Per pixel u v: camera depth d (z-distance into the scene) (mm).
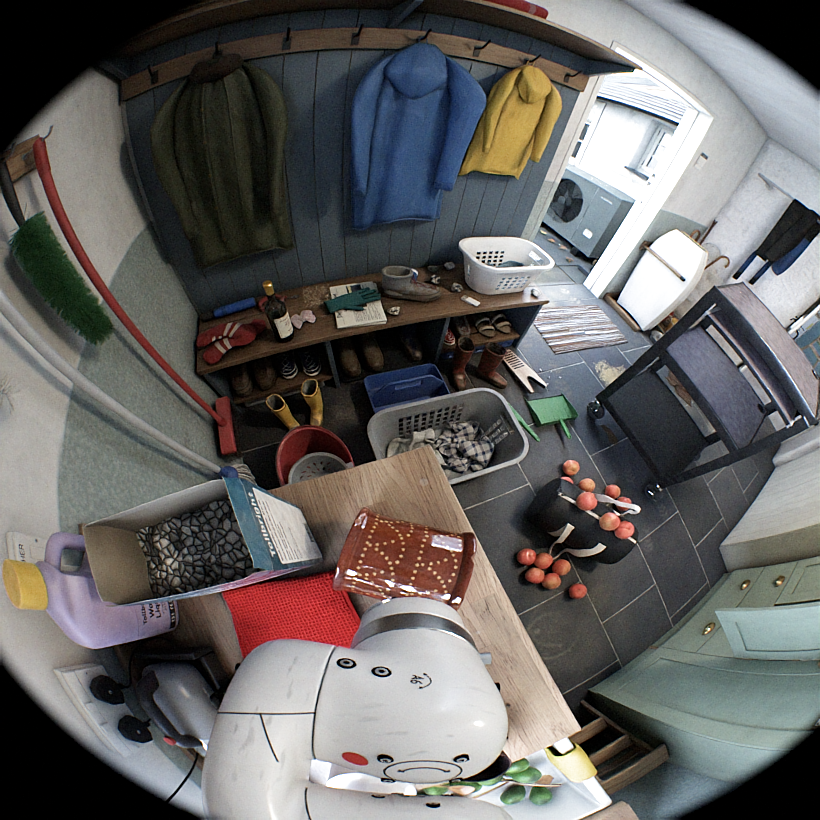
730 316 772
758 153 795
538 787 239
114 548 180
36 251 131
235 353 1037
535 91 549
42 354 203
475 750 54
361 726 60
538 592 1171
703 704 382
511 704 290
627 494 1470
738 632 532
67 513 235
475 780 153
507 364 1741
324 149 706
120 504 390
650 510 1437
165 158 391
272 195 690
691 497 1509
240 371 1287
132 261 552
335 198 919
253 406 1421
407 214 1032
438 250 1364
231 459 1144
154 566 217
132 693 122
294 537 302
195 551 236
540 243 2670
